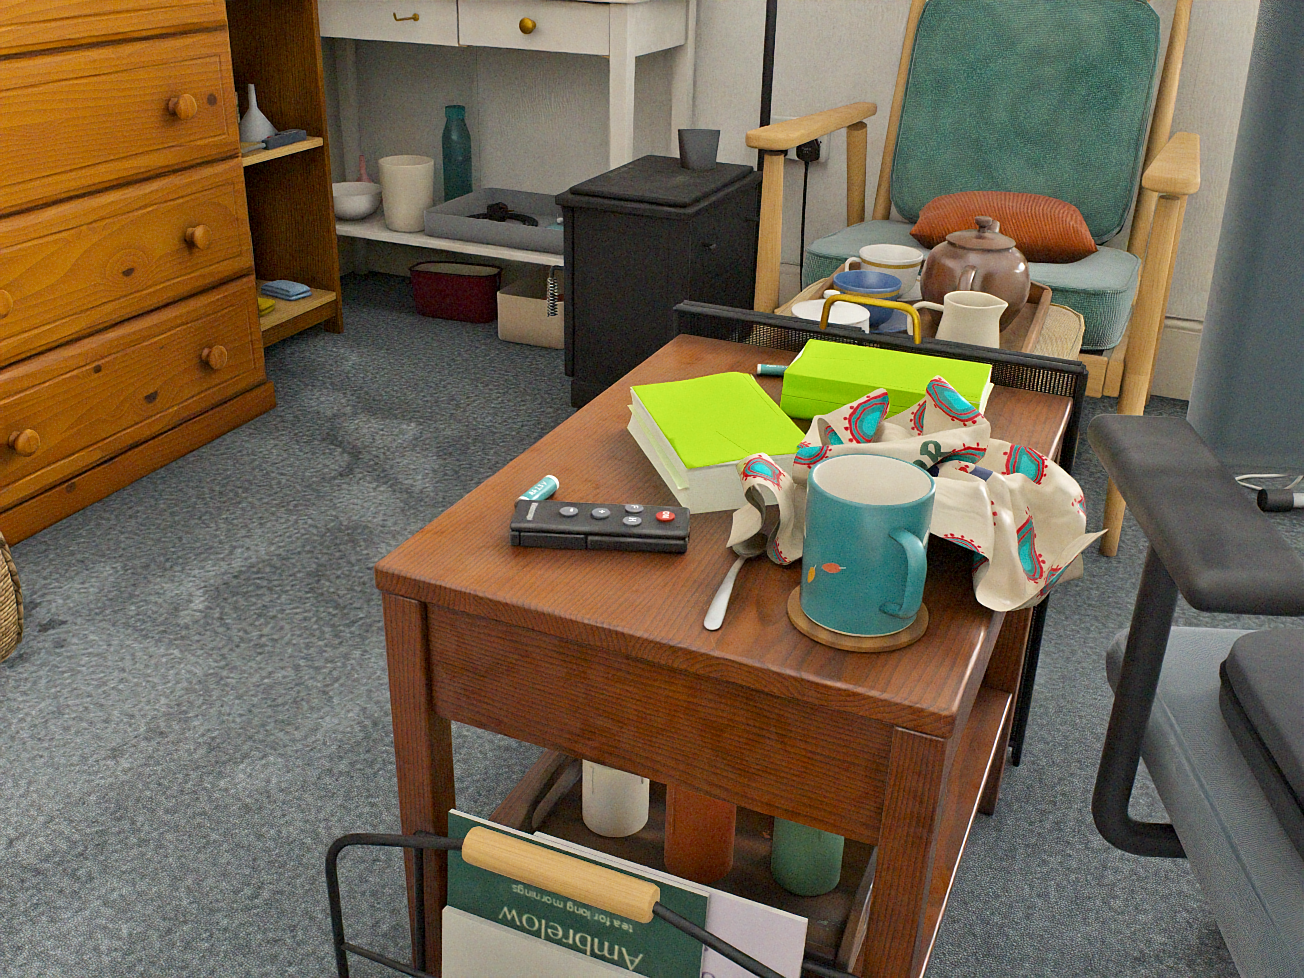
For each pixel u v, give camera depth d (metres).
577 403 2.296
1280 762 0.776
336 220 2.941
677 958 0.904
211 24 2.102
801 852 1.045
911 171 2.396
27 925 1.242
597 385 2.265
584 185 2.150
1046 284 1.906
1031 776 1.495
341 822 1.394
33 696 1.590
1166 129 2.304
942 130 2.372
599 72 2.878
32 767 1.463
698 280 2.159
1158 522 0.704
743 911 0.874
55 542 1.955
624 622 0.844
